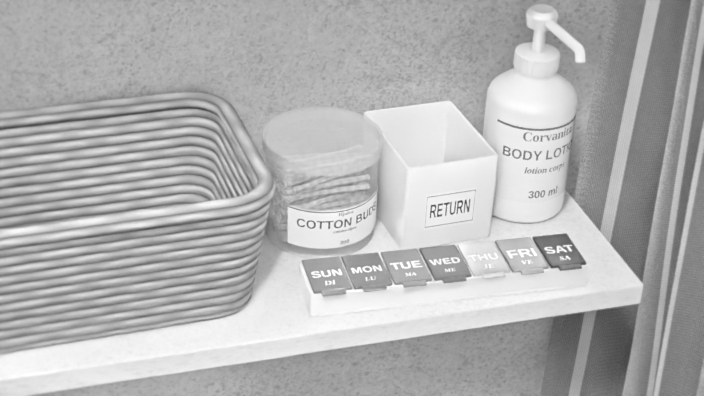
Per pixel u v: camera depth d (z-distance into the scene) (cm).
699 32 101.1
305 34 111.0
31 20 103.6
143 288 97.2
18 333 96.0
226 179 106.8
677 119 104.9
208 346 99.0
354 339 102.3
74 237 92.2
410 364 132.2
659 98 110.8
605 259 110.8
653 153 113.3
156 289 97.7
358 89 115.0
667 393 112.5
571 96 110.8
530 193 112.9
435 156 118.7
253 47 110.2
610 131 113.4
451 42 115.4
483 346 133.8
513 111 109.6
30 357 97.0
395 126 115.6
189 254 96.7
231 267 98.7
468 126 113.1
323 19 110.8
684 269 106.3
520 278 105.4
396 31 113.3
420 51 114.9
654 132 112.3
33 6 103.1
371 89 115.4
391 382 132.7
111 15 105.3
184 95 108.4
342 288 101.8
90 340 98.9
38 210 108.2
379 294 102.9
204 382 126.0
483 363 135.0
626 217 116.3
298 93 113.5
